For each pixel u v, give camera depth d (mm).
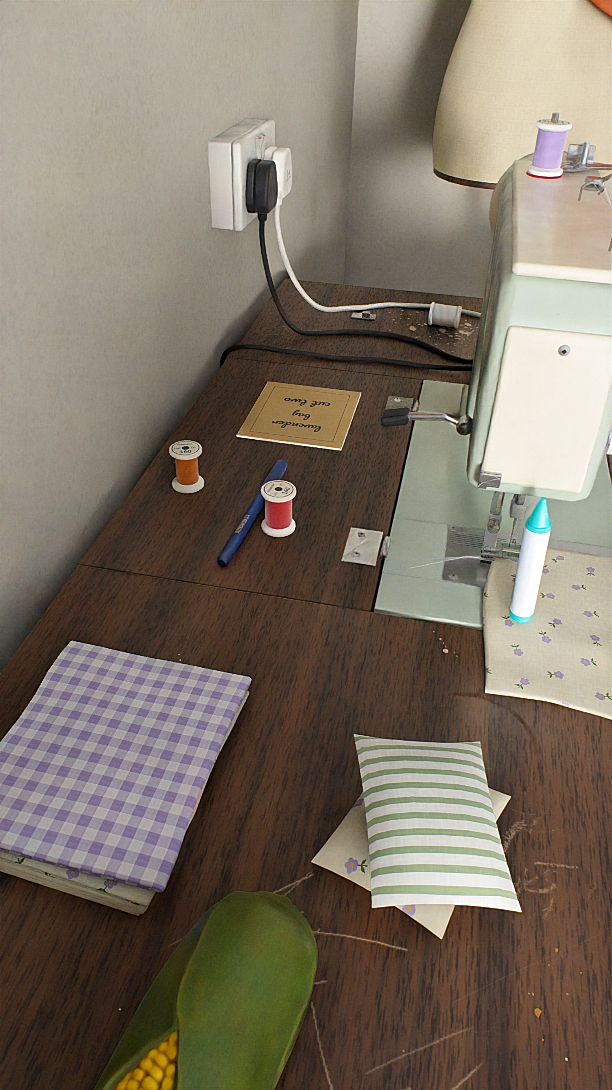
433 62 1508
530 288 447
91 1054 323
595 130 1148
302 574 576
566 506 654
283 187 878
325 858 384
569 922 372
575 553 600
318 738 456
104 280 608
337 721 466
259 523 626
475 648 519
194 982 287
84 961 352
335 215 1565
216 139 794
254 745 450
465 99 1127
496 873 360
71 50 513
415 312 1006
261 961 298
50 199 515
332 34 1290
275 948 304
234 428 749
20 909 370
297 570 579
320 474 687
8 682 484
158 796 400
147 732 432
